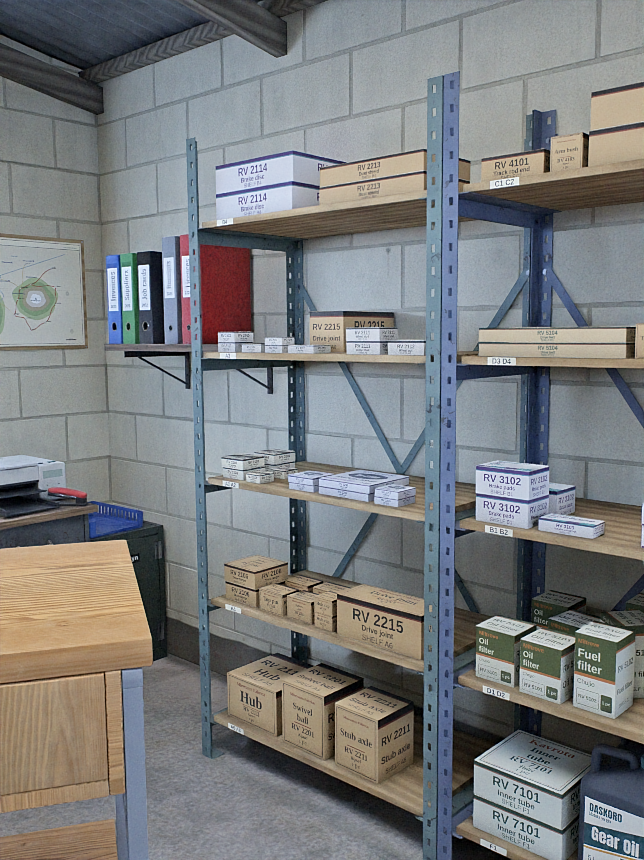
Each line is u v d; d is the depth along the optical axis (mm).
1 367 3304
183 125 3162
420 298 2512
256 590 2518
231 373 3111
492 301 2349
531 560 2330
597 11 2080
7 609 1095
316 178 2328
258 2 2739
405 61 2469
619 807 1792
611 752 1848
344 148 2652
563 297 2199
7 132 3253
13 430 3360
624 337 1690
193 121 3121
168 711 3002
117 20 3004
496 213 2060
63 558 1341
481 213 2011
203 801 2424
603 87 2085
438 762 2055
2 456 3334
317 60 2697
